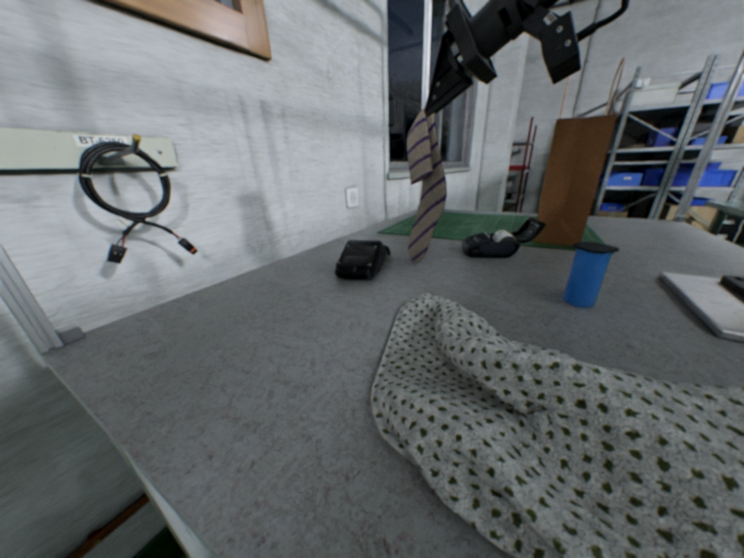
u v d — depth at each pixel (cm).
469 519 15.0
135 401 24.8
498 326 34.5
